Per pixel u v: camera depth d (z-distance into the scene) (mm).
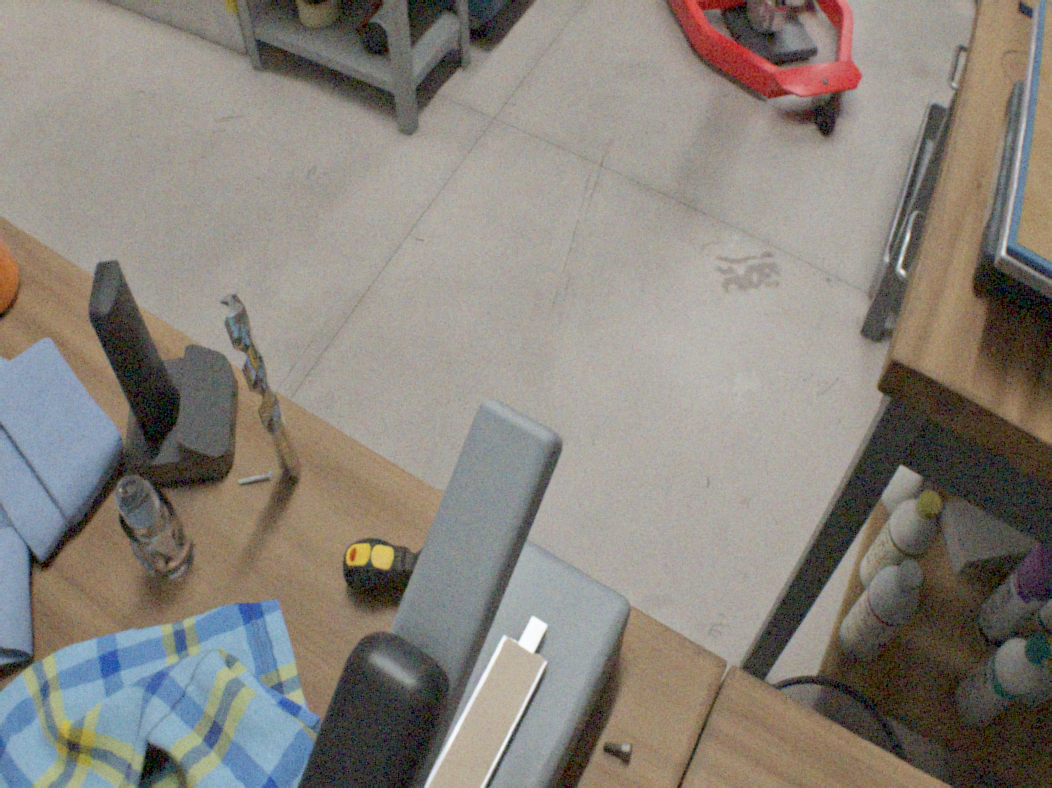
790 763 551
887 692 1187
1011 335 715
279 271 1812
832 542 981
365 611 609
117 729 548
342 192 1917
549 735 497
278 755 529
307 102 2068
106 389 702
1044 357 703
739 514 1530
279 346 1720
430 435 1617
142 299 1787
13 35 2292
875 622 1113
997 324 721
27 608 593
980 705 1107
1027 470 696
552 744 494
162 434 645
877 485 872
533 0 2248
